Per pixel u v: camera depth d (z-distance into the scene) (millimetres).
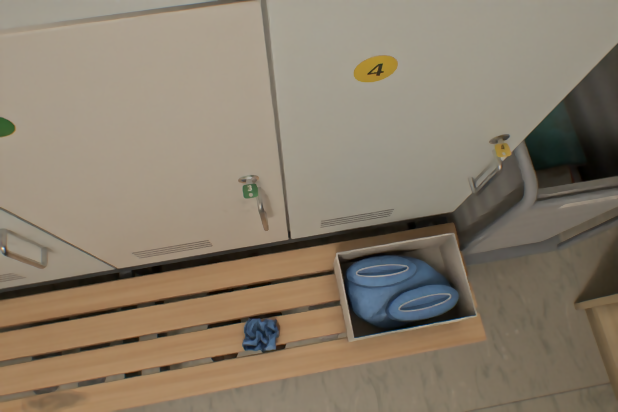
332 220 1060
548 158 1231
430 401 1464
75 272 1085
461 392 1474
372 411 1453
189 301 1123
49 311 1111
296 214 970
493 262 1602
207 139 605
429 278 1084
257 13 410
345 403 1458
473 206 1184
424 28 471
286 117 589
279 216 963
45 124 510
